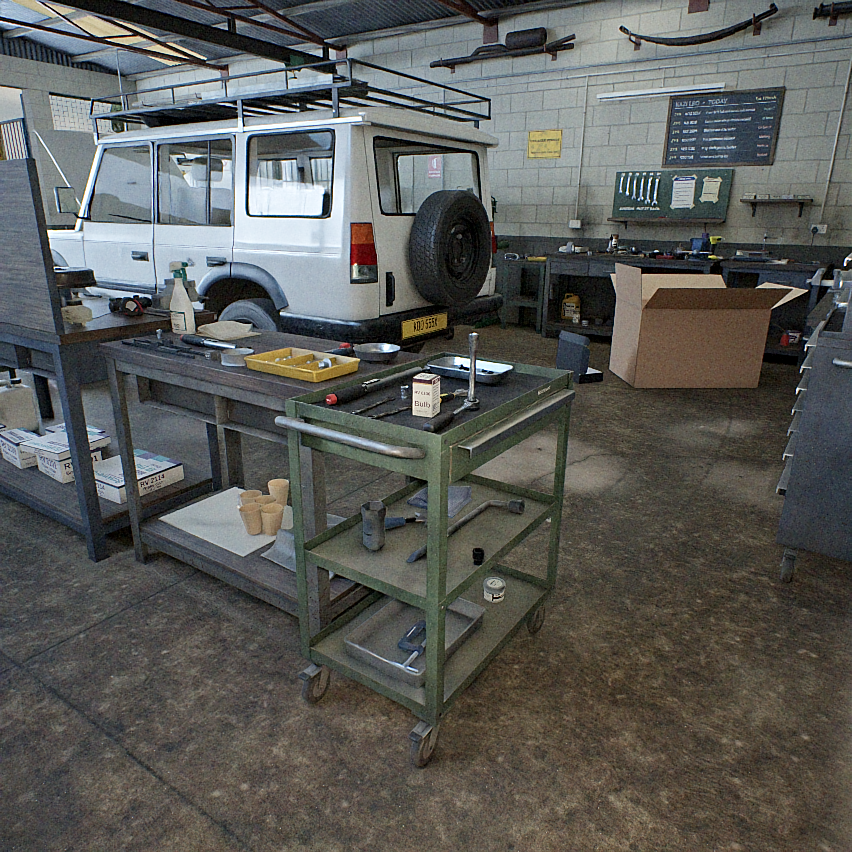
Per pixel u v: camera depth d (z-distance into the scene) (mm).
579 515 2934
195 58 9233
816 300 5647
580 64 6801
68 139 5748
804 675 1929
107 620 2149
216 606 2232
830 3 5527
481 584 2115
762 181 6145
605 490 3202
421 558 1681
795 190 6015
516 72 7204
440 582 1422
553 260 6832
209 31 6834
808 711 1789
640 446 3814
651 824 1452
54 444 2843
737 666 1964
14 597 2270
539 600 1993
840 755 1644
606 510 2987
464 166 7863
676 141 6461
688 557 2585
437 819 1459
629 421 4271
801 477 2292
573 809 1487
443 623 1472
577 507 3014
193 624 2134
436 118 4093
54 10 7651
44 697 1809
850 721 1755
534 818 1464
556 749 1653
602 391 4984
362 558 1677
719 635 2108
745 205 6279
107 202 5672
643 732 1710
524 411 1605
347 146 3578
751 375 5098
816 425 2223
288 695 1826
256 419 2019
